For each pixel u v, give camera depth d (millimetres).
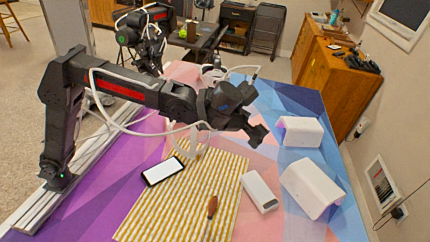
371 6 2225
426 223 1067
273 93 1330
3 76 2457
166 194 710
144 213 652
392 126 1476
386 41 1801
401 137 1370
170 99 442
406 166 1274
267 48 3983
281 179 800
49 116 483
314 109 1240
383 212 1345
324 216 719
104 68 427
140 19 867
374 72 1719
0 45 3040
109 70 428
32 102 2163
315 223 696
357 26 2439
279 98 1291
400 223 1216
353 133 1949
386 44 1790
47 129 508
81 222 615
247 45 4043
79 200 664
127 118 943
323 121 1155
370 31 2113
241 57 3739
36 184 1492
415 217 1134
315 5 3437
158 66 954
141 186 727
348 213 739
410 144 1286
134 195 698
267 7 3546
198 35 2173
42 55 2955
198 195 721
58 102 439
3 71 2537
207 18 3972
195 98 477
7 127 1867
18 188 1455
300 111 1206
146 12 902
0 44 3064
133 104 1027
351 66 1737
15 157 1642
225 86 448
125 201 679
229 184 769
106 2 3665
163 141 902
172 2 3479
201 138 943
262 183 757
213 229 639
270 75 3308
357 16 2508
